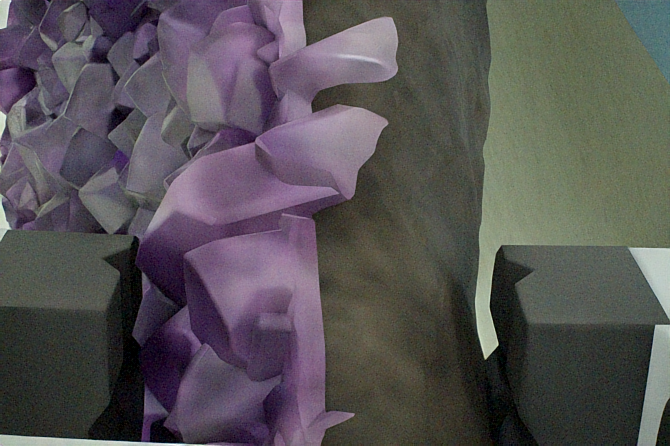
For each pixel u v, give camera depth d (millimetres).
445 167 103
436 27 113
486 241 462
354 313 82
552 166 502
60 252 91
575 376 84
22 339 83
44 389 84
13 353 83
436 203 99
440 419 80
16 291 84
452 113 109
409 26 109
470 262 103
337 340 80
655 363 83
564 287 88
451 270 97
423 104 104
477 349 97
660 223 573
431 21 113
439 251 96
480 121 129
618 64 555
